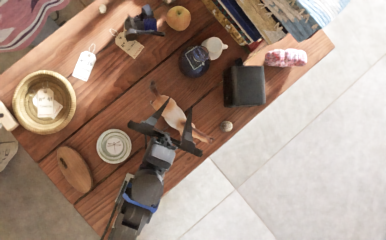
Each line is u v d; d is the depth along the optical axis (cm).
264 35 82.3
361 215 168.9
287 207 164.2
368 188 169.6
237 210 161.1
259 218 162.5
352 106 169.4
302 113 165.9
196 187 159.1
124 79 104.6
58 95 101.3
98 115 103.4
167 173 105.6
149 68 105.5
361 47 170.6
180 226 157.8
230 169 161.1
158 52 106.0
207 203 159.5
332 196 167.1
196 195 159.0
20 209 149.4
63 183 101.7
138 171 76.5
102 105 103.6
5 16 64.3
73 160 97.8
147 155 77.0
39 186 150.6
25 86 98.8
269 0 72.8
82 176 98.0
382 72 171.9
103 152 102.2
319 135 166.9
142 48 105.3
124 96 104.5
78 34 103.1
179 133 106.2
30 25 73.1
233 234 160.6
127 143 102.9
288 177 164.5
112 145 102.9
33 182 150.3
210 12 108.2
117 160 102.1
